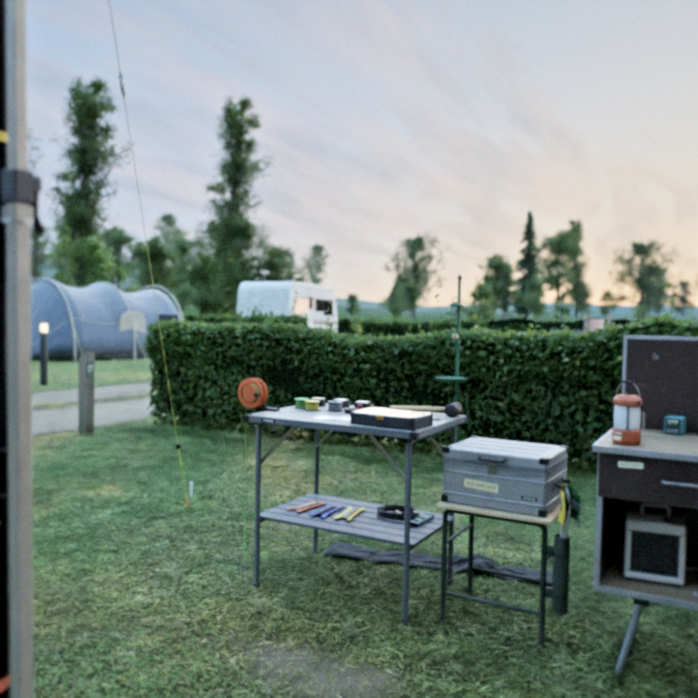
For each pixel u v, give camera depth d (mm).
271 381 6197
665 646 2387
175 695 1996
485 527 3760
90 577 2890
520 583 2935
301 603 2693
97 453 5557
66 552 3237
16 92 1057
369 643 2372
